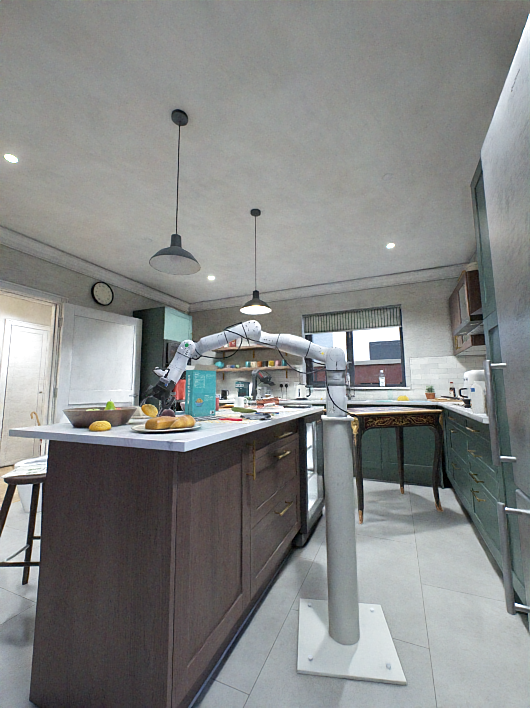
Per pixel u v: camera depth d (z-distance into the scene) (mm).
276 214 2650
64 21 1253
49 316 4935
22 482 1437
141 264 3676
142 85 1519
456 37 1323
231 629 1269
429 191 2358
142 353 4140
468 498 2241
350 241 3148
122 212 2600
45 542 1089
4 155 1957
